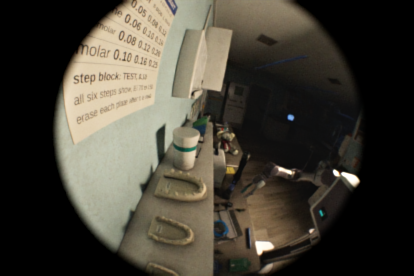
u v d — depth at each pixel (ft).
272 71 8.856
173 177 0.905
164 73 0.825
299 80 7.373
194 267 0.251
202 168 1.192
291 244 1.048
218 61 2.338
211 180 1.045
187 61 1.019
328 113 11.754
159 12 0.316
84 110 0.180
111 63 0.241
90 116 0.215
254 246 0.978
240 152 3.977
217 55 2.273
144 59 0.460
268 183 6.396
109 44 0.179
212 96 13.930
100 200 0.234
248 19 2.335
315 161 7.881
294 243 0.991
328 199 0.680
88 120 0.207
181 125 2.094
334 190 0.645
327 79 3.562
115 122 0.387
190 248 0.381
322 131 13.346
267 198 5.142
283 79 10.029
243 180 6.583
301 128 13.066
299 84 8.625
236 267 0.611
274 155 10.214
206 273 0.219
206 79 2.528
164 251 0.315
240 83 13.163
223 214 1.584
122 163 0.465
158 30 0.430
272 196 5.265
